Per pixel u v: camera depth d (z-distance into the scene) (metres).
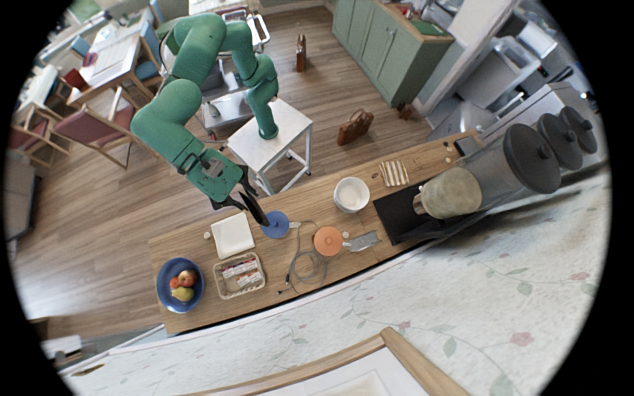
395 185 0.873
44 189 1.763
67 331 1.254
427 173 0.898
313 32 2.596
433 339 0.212
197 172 0.349
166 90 0.278
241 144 0.997
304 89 2.171
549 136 0.259
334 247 0.644
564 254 0.198
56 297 1.354
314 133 1.967
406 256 0.690
